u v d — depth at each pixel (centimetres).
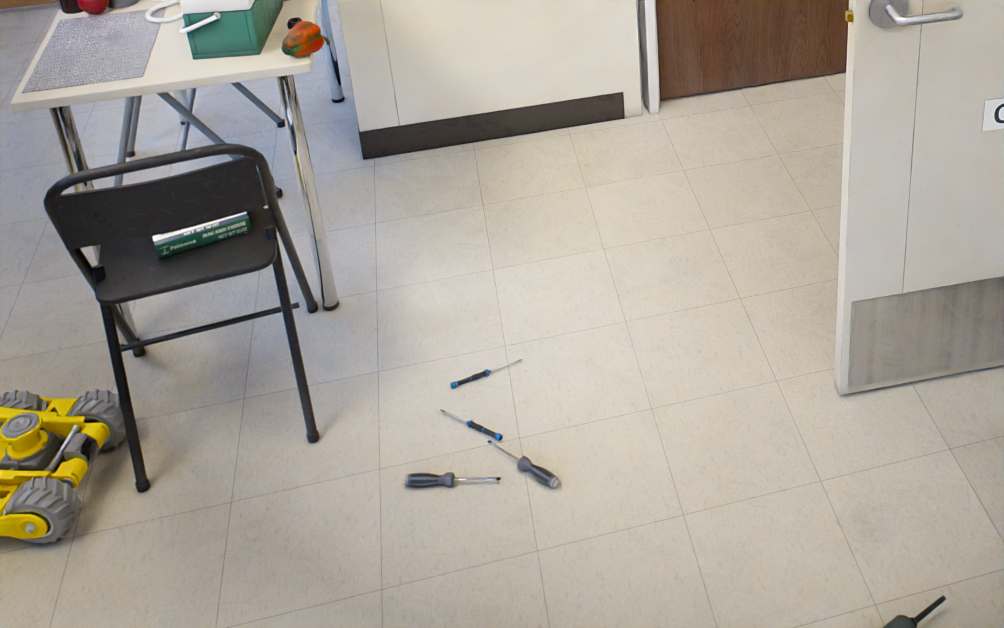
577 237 325.0
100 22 282.5
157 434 261.9
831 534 236.4
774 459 253.9
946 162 247.4
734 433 260.6
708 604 222.5
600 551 233.3
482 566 230.5
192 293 305.1
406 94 356.2
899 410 266.3
